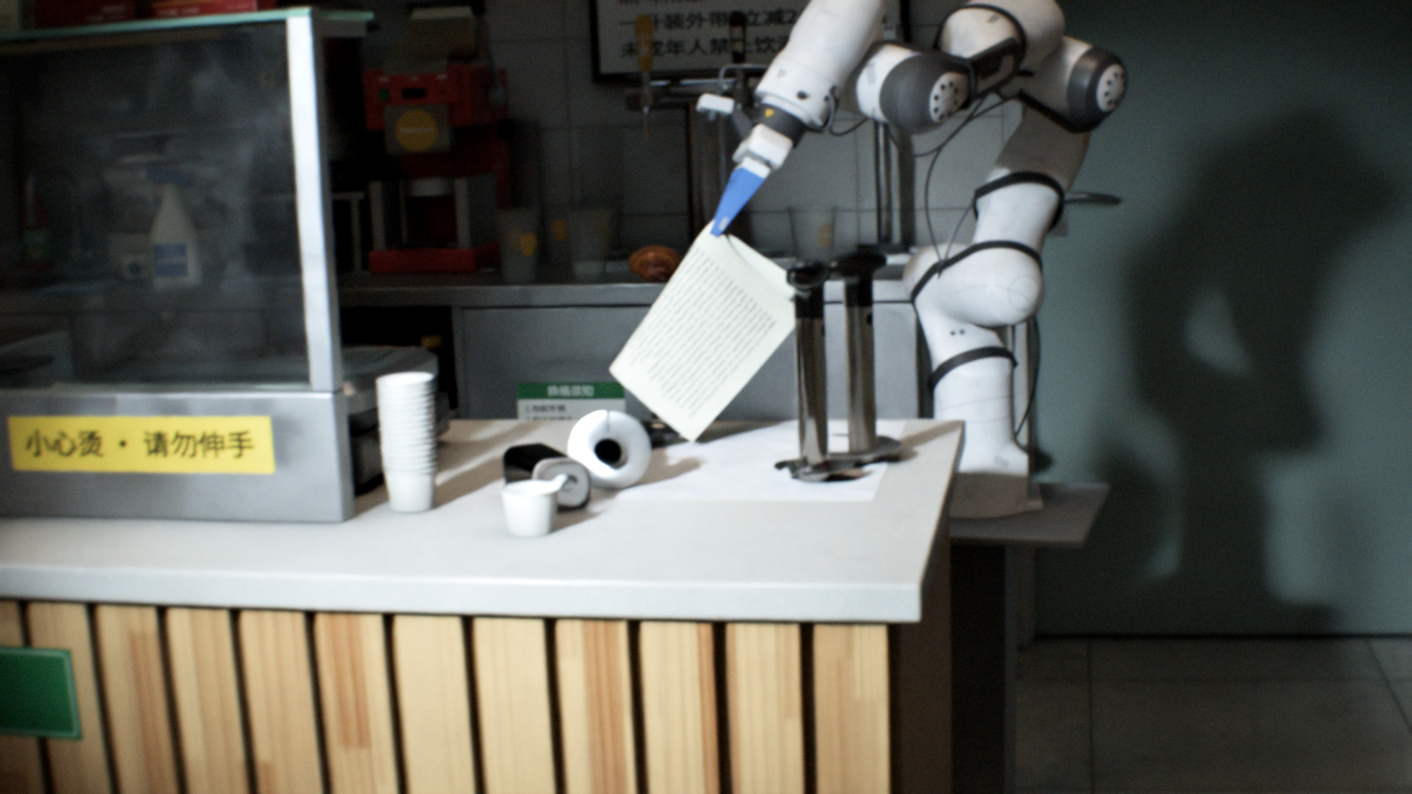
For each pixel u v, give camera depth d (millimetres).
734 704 1637
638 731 1677
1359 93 3753
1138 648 3972
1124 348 3936
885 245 3670
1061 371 3968
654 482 2007
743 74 3580
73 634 1742
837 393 3357
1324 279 3836
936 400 2603
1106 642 4025
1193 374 3921
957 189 3859
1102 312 3931
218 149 4097
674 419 2178
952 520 2569
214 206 4123
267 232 3946
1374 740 3346
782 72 2168
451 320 4072
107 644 1737
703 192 3698
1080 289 3930
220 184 4111
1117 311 3925
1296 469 3919
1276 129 3797
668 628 1634
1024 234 2527
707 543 1742
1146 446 3966
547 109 3975
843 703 1620
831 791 1637
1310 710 3528
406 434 1882
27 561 1740
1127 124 3850
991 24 2345
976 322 2536
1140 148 3854
